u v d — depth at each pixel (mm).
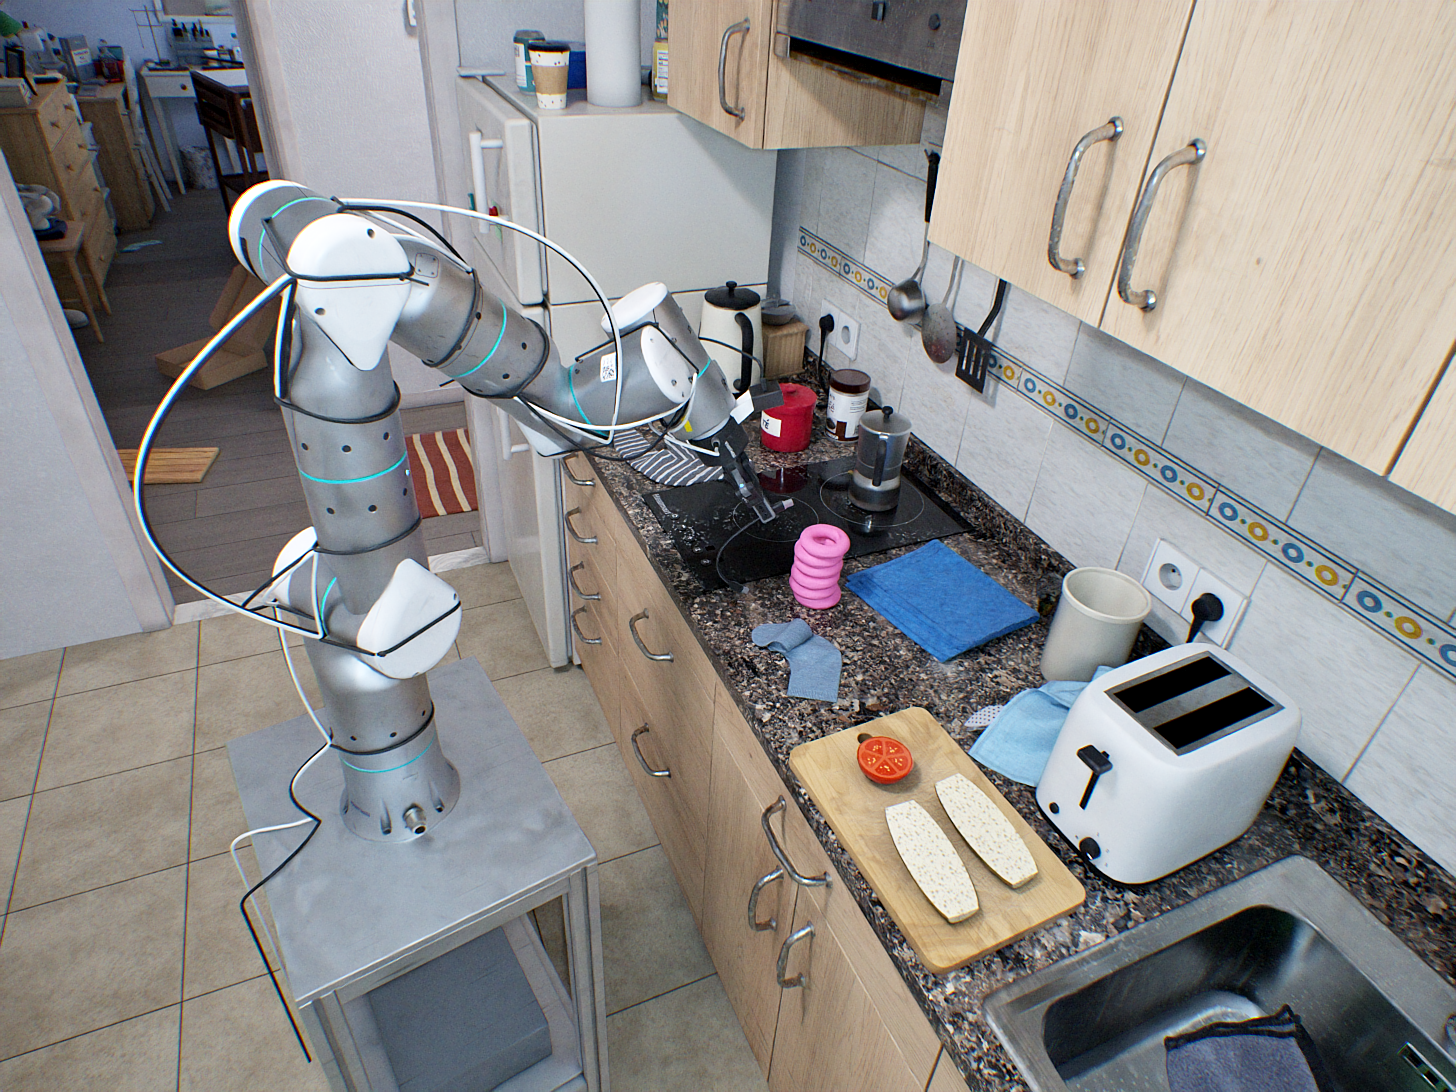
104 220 4868
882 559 1519
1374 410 660
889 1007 1039
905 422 1568
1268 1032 918
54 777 2162
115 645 2543
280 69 2980
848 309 1918
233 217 832
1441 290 605
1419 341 624
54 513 2325
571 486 2080
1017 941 958
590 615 2167
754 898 1289
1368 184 634
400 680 1094
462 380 999
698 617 1370
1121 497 1325
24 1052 1655
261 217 798
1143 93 786
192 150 6324
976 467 1623
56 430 2223
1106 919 985
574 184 1811
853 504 1645
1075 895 989
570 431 1122
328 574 1000
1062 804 1047
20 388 2142
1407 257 621
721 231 1994
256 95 3093
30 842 2014
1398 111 608
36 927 1852
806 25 1299
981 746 1167
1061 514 1447
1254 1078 908
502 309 982
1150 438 1256
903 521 1607
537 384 1034
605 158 1808
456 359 959
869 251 1802
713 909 1661
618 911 1951
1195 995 1069
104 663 2483
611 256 1923
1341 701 1072
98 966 1793
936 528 1594
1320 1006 996
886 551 1539
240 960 1819
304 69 3019
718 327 1876
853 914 1082
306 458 860
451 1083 1428
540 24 2171
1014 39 910
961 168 1021
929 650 1323
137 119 5557
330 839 1203
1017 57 912
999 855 1003
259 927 1878
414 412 3773
